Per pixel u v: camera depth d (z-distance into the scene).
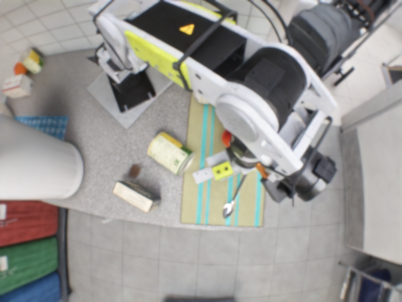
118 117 0.569
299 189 0.197
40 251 0.933
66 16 0.477
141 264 1.279
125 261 1.282
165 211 0.515
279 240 1.311
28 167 0.304
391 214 0.840
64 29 0.535
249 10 0.483
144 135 0.565
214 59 0.145
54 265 1.046
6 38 0.496
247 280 1.242
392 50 1.787
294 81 0.130
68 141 0.564
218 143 0.556
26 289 0.720
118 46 0.197
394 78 1.590
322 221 1.332
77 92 0.606
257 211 0.511
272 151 0.147
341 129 1.509
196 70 0.142
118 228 1.344
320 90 0.144
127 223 1.355
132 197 0.438
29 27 0.480
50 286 0.941
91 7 0.185
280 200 0.256
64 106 0.595
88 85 0.611
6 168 0.244
